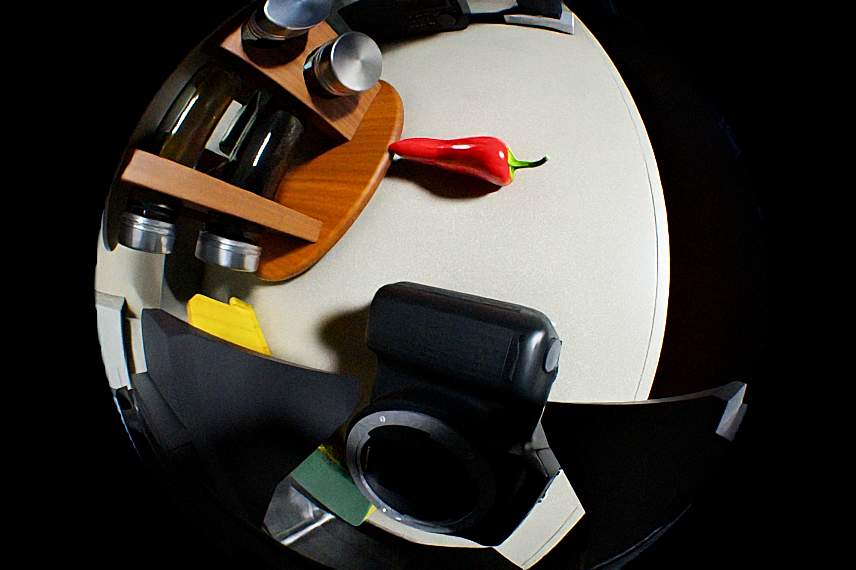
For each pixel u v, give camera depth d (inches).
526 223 5.15
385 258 6.23
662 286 3.80
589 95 4.59
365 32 7.15
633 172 4.18
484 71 5.86
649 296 3.94
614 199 4.40
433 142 5.22
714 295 22.21
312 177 6.64
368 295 6.30
